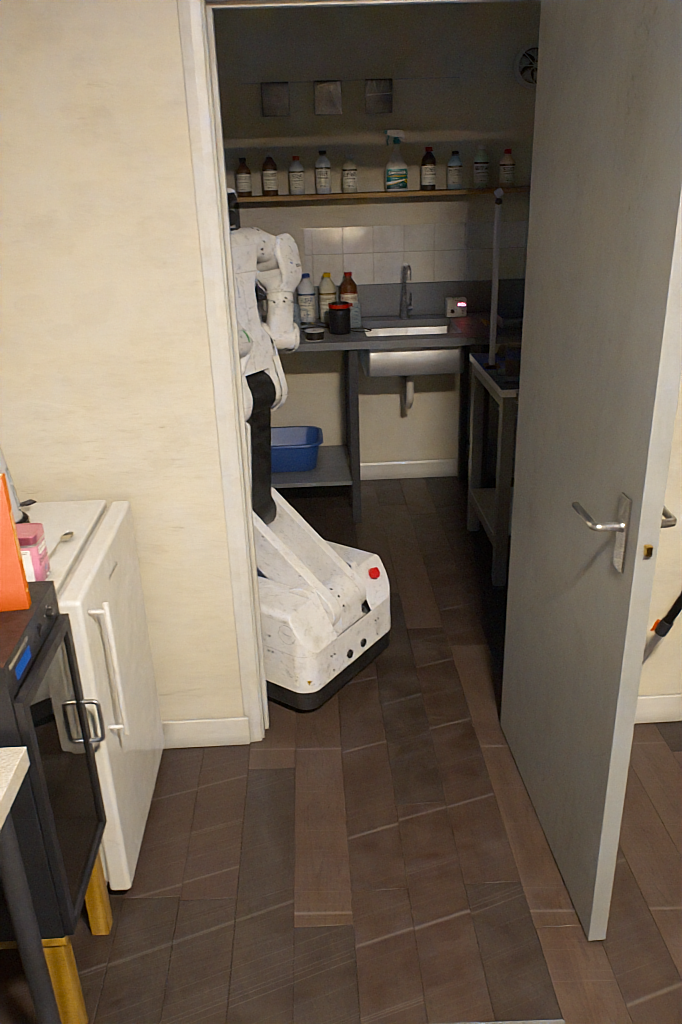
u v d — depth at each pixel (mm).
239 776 2422
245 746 2544
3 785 1290
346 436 4424
